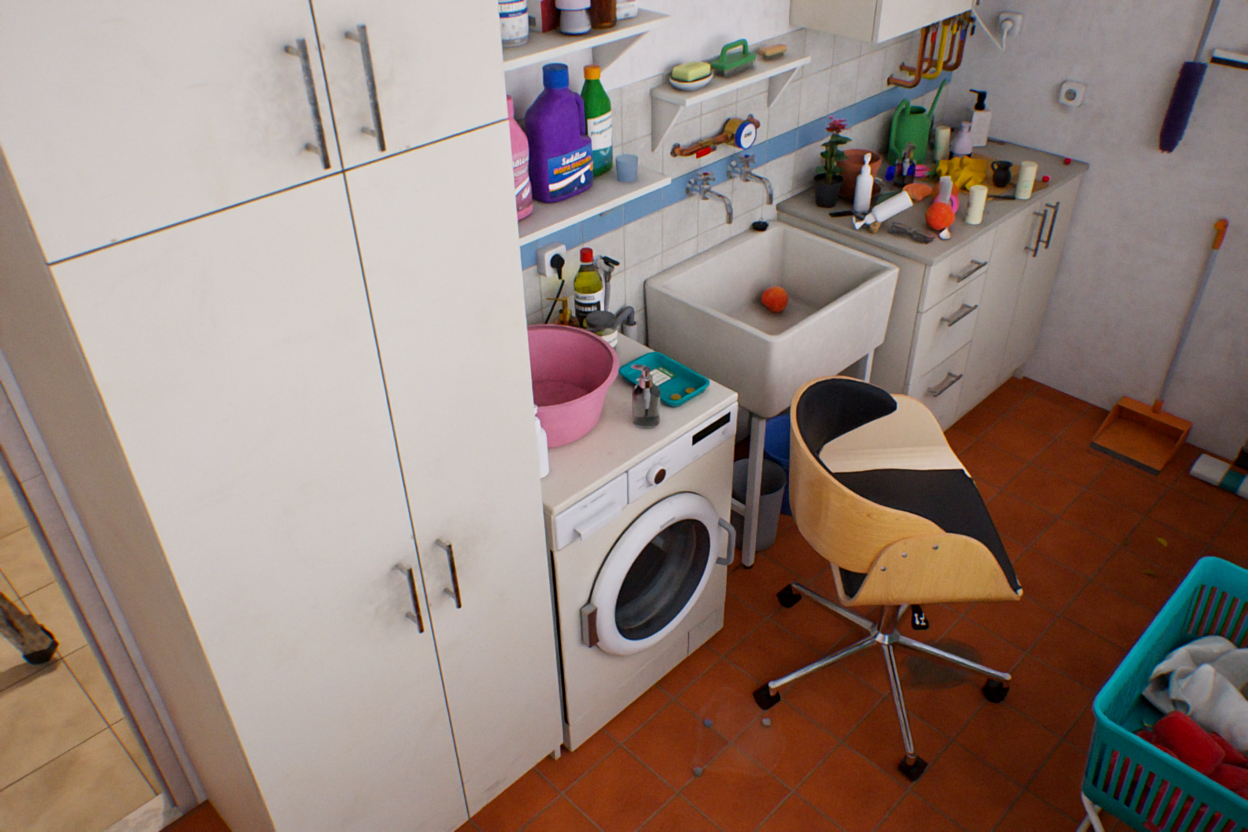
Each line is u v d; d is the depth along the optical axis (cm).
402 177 146.9
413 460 172.4
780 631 290.9
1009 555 316.0
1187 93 306.0
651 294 284.6
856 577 231.7
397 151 144.5
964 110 369.0
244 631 160.9
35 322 136.9
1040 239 340.2
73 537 193.3
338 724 186.6
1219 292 332.7
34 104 108.8
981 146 358.0
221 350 137.3
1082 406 382.0
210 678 162.4
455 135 151.2
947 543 212.0
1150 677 205.9
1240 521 328.2
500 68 151.5
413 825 218.1
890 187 328.7
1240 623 292.1
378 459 166.4
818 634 289.8
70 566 195.2
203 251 129.6
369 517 170.4
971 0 295.9
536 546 208.4
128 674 215.4
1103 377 375.4
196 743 213.6
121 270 123.0
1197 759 182.3
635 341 260.7
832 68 310.3
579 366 240.9
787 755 256.6
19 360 160.6
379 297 152.9
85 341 123.4
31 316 137.0
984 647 285.4
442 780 219.0
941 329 313.6
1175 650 210.0
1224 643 209.9
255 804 189.1
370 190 143.9
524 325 178.4
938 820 241.5
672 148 271.3
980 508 250.5
